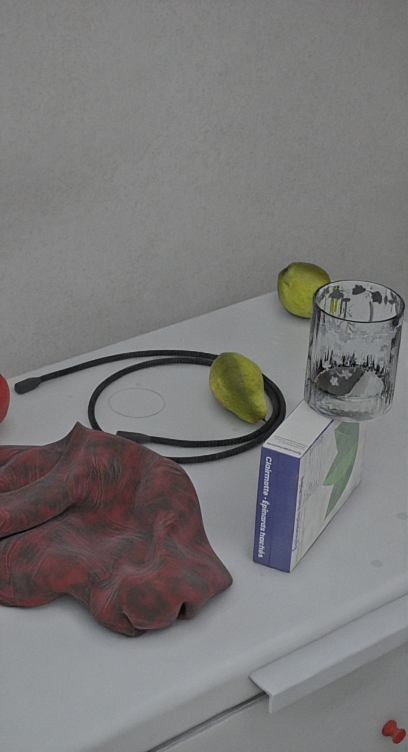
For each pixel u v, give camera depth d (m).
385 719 1.624
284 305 1.978
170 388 1.825
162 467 1.539
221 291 2.129
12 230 1.853
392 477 1.686
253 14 1.949
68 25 1.777
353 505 1.636
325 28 2.040
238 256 2.121
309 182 2.148
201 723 1.430
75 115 1.839
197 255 2.070
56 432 1.729
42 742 1.309
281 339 1.943
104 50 1.825
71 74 1.809
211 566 1.480
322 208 2.188
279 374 1.867
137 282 2.021
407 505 1.642
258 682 1.414
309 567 1.539
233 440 1.721
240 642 1.435
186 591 1.416
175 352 1.888
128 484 1.564
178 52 1.898
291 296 1.962
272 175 2.095
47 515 1.509
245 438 1.727
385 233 2.300
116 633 1.437
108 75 1.845
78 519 1.539
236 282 2.141
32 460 1.588
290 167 2.111
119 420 1.758
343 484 1.612
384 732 1.627
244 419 1.758
